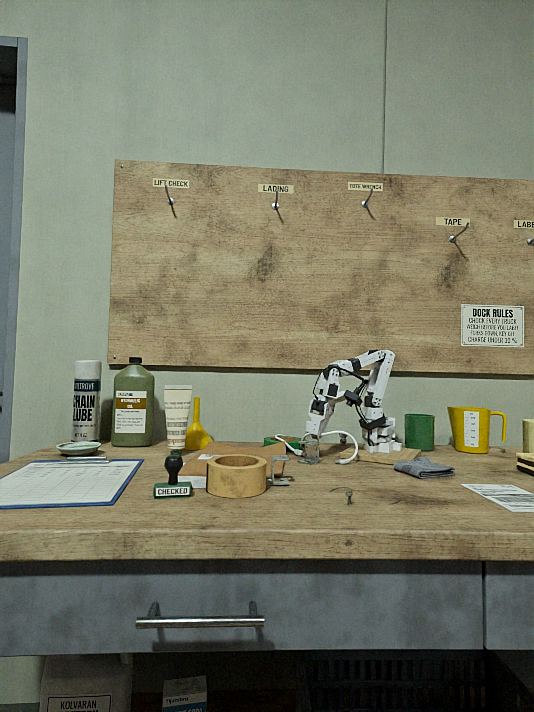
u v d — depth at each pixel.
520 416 1.290
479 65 1.331
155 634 0.539
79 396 1.060
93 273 1.235
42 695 0.909
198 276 1.234
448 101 1.321
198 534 0.527
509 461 1.019
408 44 1.321
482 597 0.573
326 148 1.292
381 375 1.008
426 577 0.561
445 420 1.276
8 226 1.382
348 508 0.624
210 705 1.097
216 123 1.276
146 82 1.269
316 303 1.251
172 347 1.221
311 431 0.961
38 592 0.533
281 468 0.852
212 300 1.234
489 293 1.283
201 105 1.275
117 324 1.215
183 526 0.536
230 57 1.287
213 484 0.674
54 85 1.253
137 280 1.224
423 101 1.316
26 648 0.529
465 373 1.286
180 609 0.542
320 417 0.950
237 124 1.279
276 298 1.245
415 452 1.023
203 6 1.289
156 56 1.274
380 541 0.540
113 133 1.257
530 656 1.259
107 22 1.270
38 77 1.251
